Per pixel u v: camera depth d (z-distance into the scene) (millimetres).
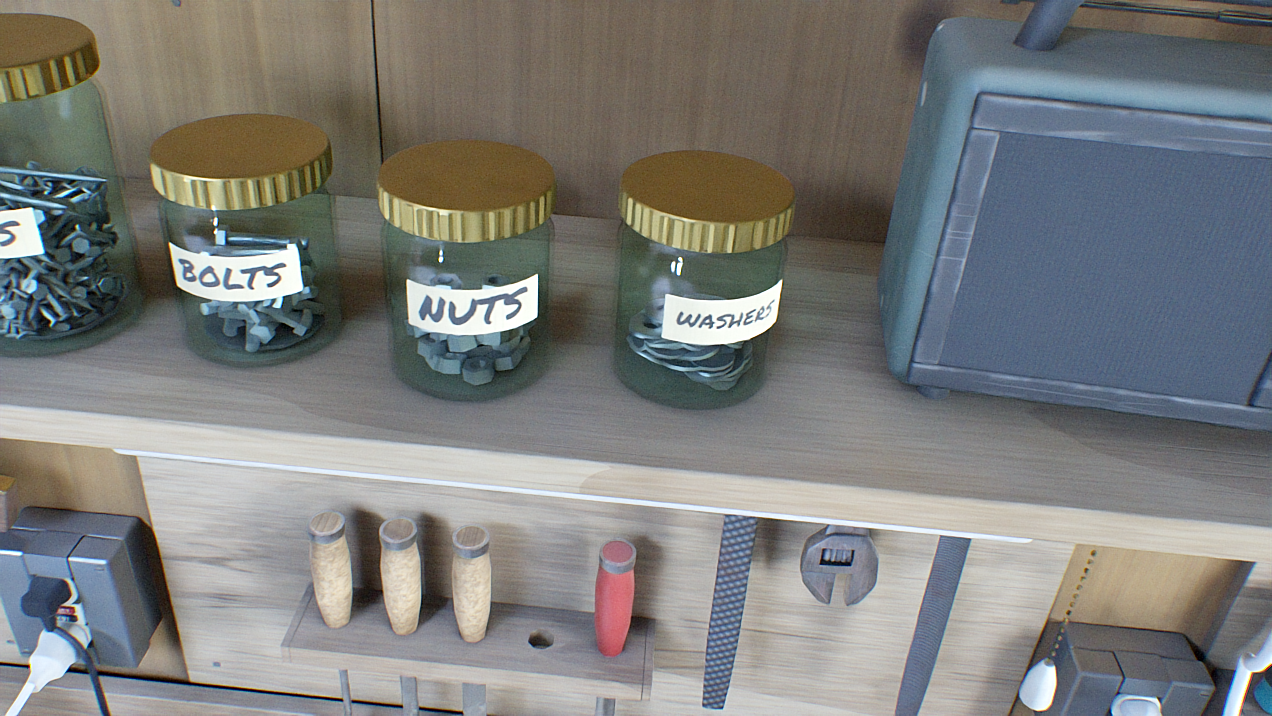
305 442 435
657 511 770
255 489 793
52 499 833
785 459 437
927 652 753
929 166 434
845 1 576
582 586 818
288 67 624
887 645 824
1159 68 410
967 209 418
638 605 824
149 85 638
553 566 809
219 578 848
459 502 782
